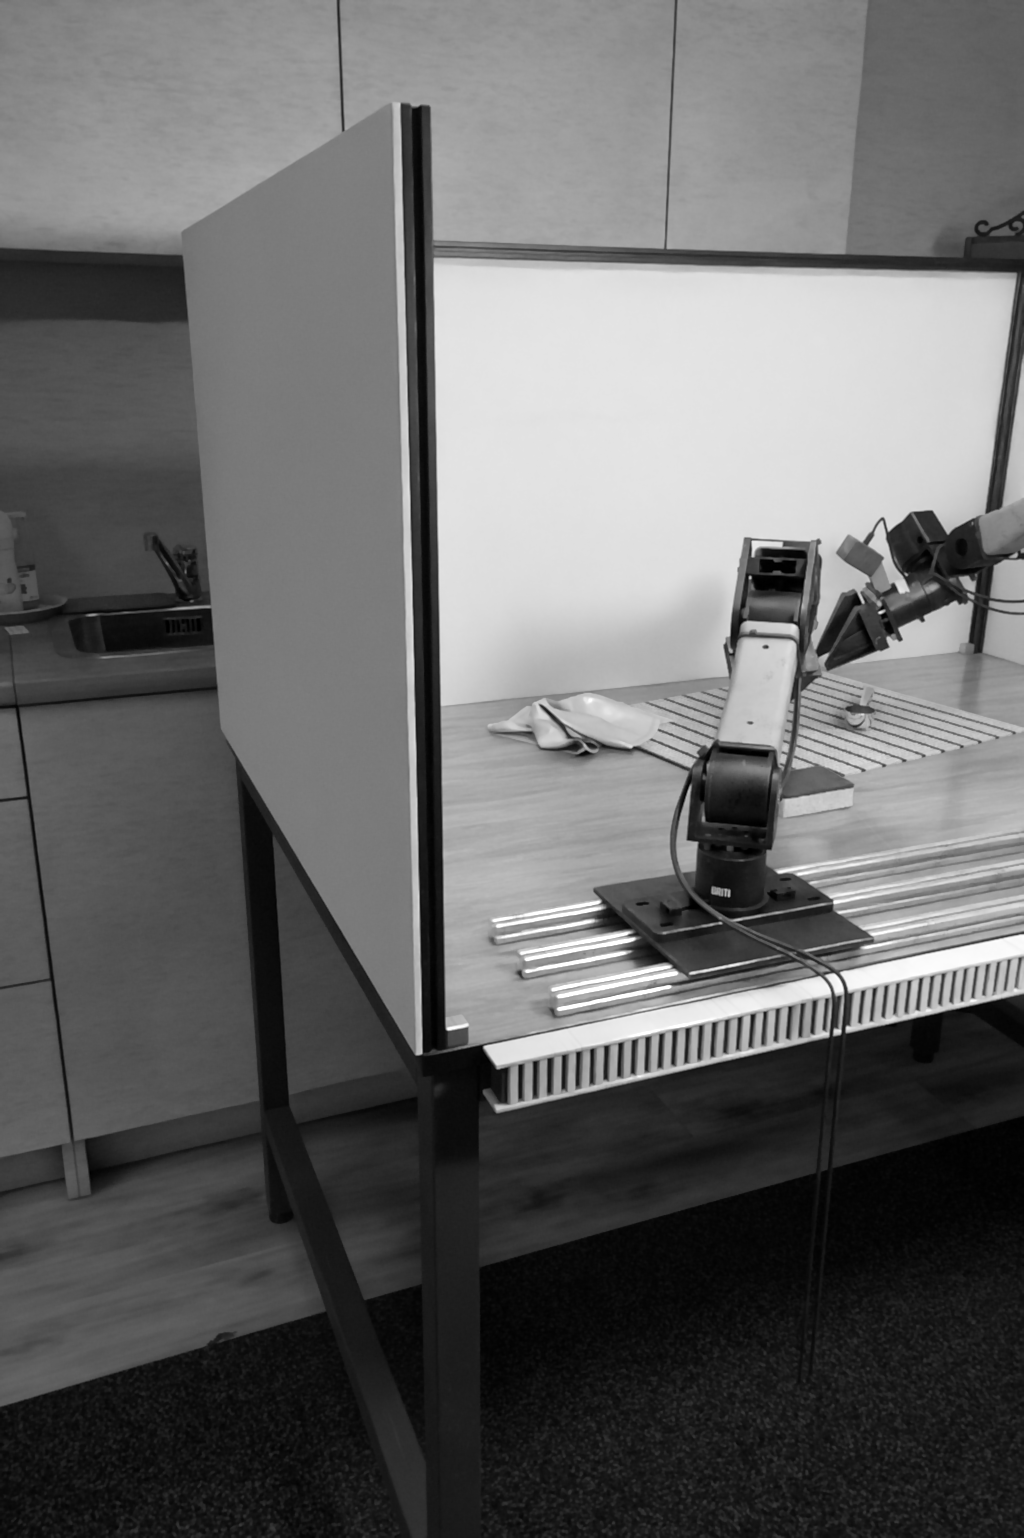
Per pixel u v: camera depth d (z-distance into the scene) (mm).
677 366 1884
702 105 2210
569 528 1898
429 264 784
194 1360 1754
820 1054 2515
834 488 2055
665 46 2154
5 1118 1968
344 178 859
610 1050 993
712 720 1828
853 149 2345
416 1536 1256
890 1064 2482
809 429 2003
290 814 1344
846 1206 2071
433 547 841
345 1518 1521
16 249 1887
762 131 2266
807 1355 1766
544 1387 1709
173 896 1962
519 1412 1669
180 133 1913
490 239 2138
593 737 1709
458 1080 994
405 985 963
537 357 1798
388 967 1008
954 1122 2298
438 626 860
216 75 1908
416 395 806
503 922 1139
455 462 1799
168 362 2289
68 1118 2010
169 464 2343
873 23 2613
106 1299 1866
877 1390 1709
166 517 2370
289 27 1927
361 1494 1552
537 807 1485
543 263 1760
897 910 1215
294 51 1939
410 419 809
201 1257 1950
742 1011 1033
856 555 1681
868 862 1279
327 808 1160
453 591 1858
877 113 2678
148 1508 1535
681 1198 2086
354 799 1052
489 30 2038
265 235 1117
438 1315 1060
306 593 1135
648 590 1982
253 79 1929
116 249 1927
